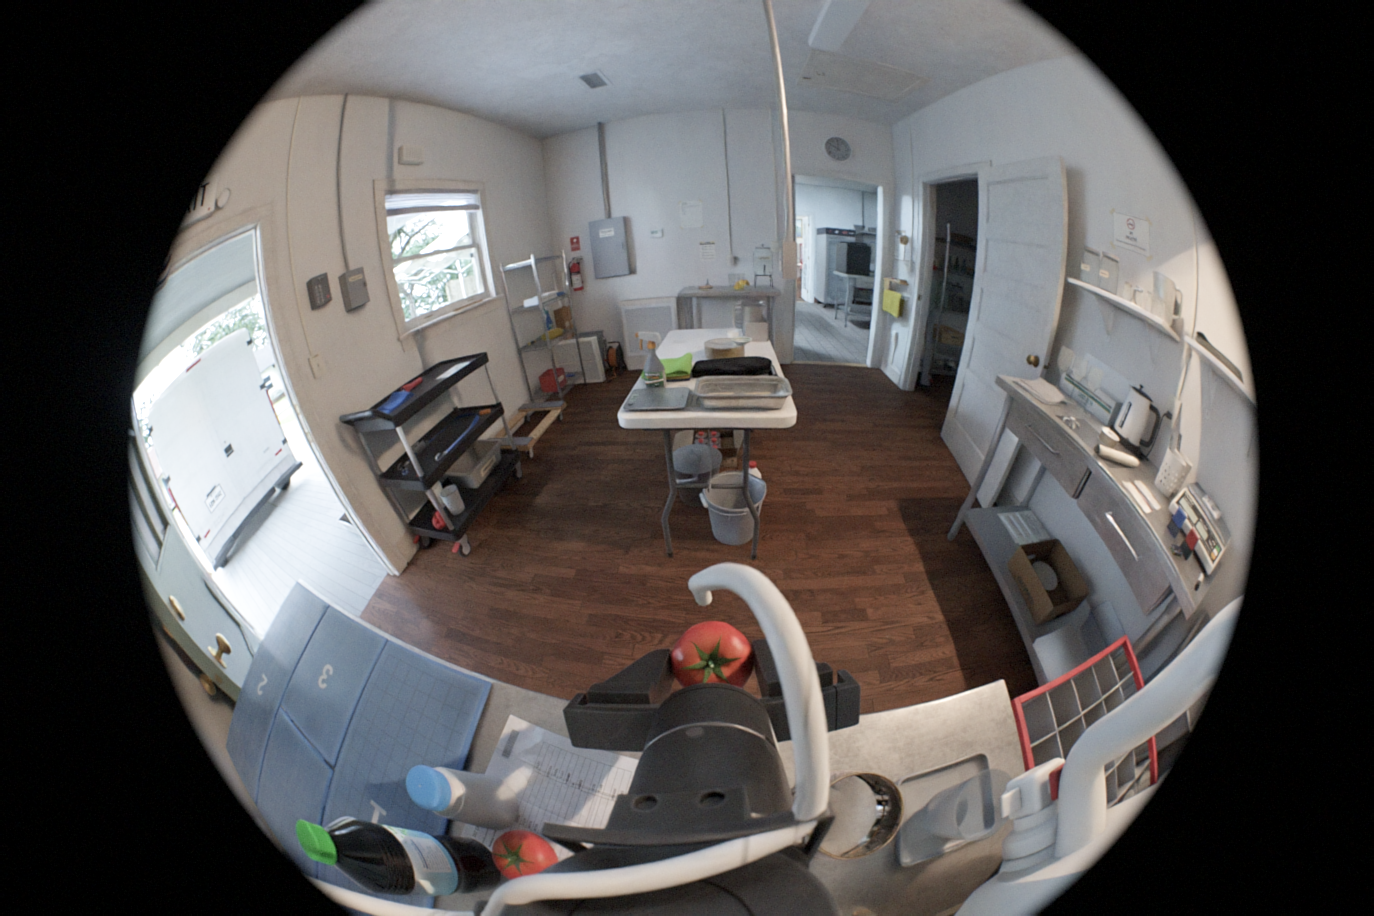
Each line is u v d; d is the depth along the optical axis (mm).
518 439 2297
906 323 2778
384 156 833
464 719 245
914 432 2349
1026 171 701
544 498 1982
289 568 1331
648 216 2851
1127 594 521
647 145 2394
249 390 1484
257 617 870
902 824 146
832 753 227
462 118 1246
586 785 214
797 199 5814
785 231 823
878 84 1196
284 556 1417
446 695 263
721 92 1763
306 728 145
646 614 1331
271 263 459
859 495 1830
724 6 612
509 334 2570
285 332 667
